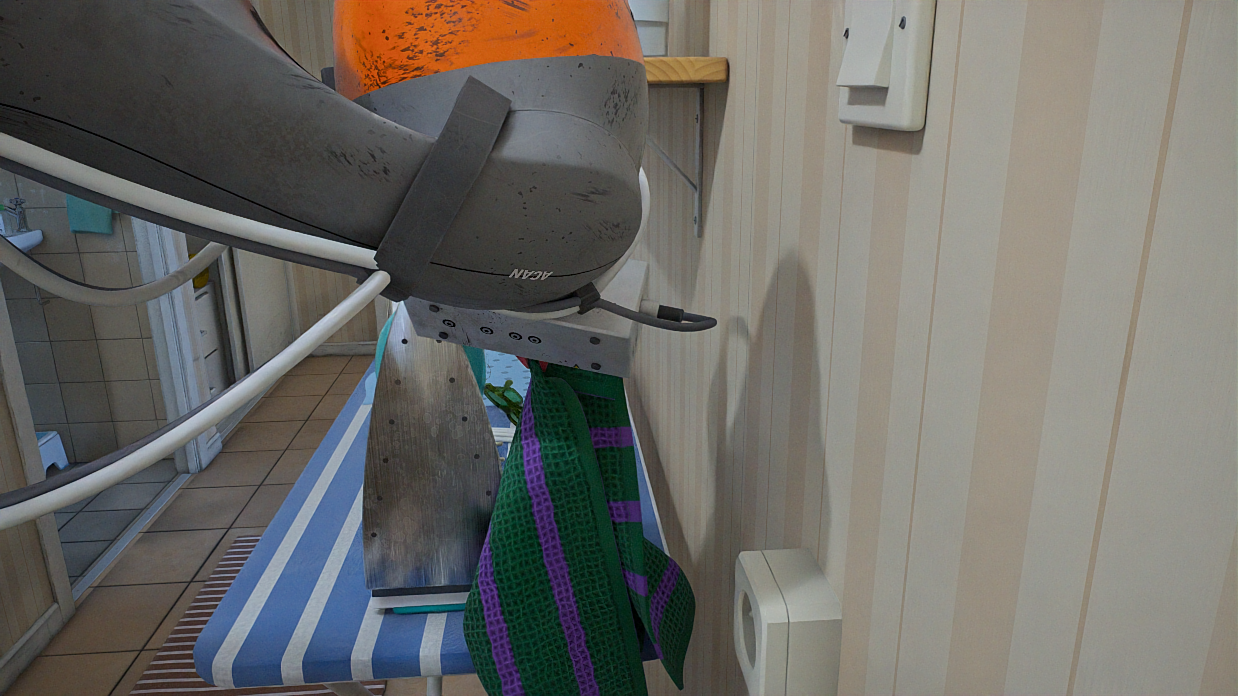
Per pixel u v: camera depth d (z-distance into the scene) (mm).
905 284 335
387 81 315
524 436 599
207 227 271
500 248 317
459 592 671
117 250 2900
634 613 659
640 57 356
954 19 288
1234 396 175
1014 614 263
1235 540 176
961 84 284
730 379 675
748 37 577
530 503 597
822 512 451
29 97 255
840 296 411
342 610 687
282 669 627
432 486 635
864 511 389
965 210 285
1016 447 258
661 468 1145
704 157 754
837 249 413
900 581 350
